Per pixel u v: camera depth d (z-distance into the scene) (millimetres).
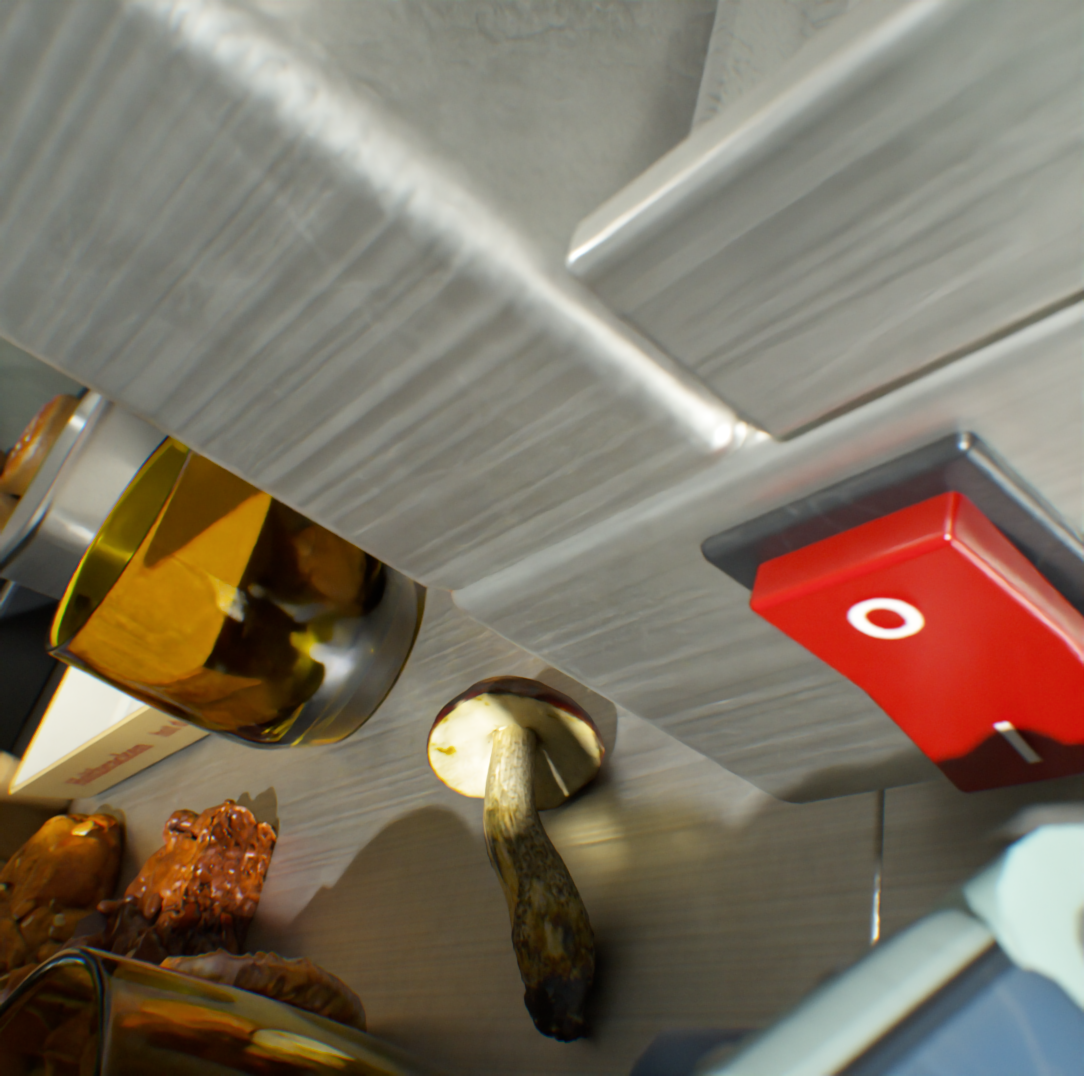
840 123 67
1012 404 86
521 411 99
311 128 79
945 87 64
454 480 110
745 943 177
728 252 77
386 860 278
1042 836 58
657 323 84
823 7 115
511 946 222
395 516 118
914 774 142
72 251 94
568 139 94
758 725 140
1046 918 55
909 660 106
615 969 197
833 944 164
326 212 84
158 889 318
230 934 315
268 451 113
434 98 84
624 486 105
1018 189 68
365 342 96
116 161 85
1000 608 96
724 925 182
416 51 85
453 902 246
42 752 515
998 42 61
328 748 341
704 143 73
